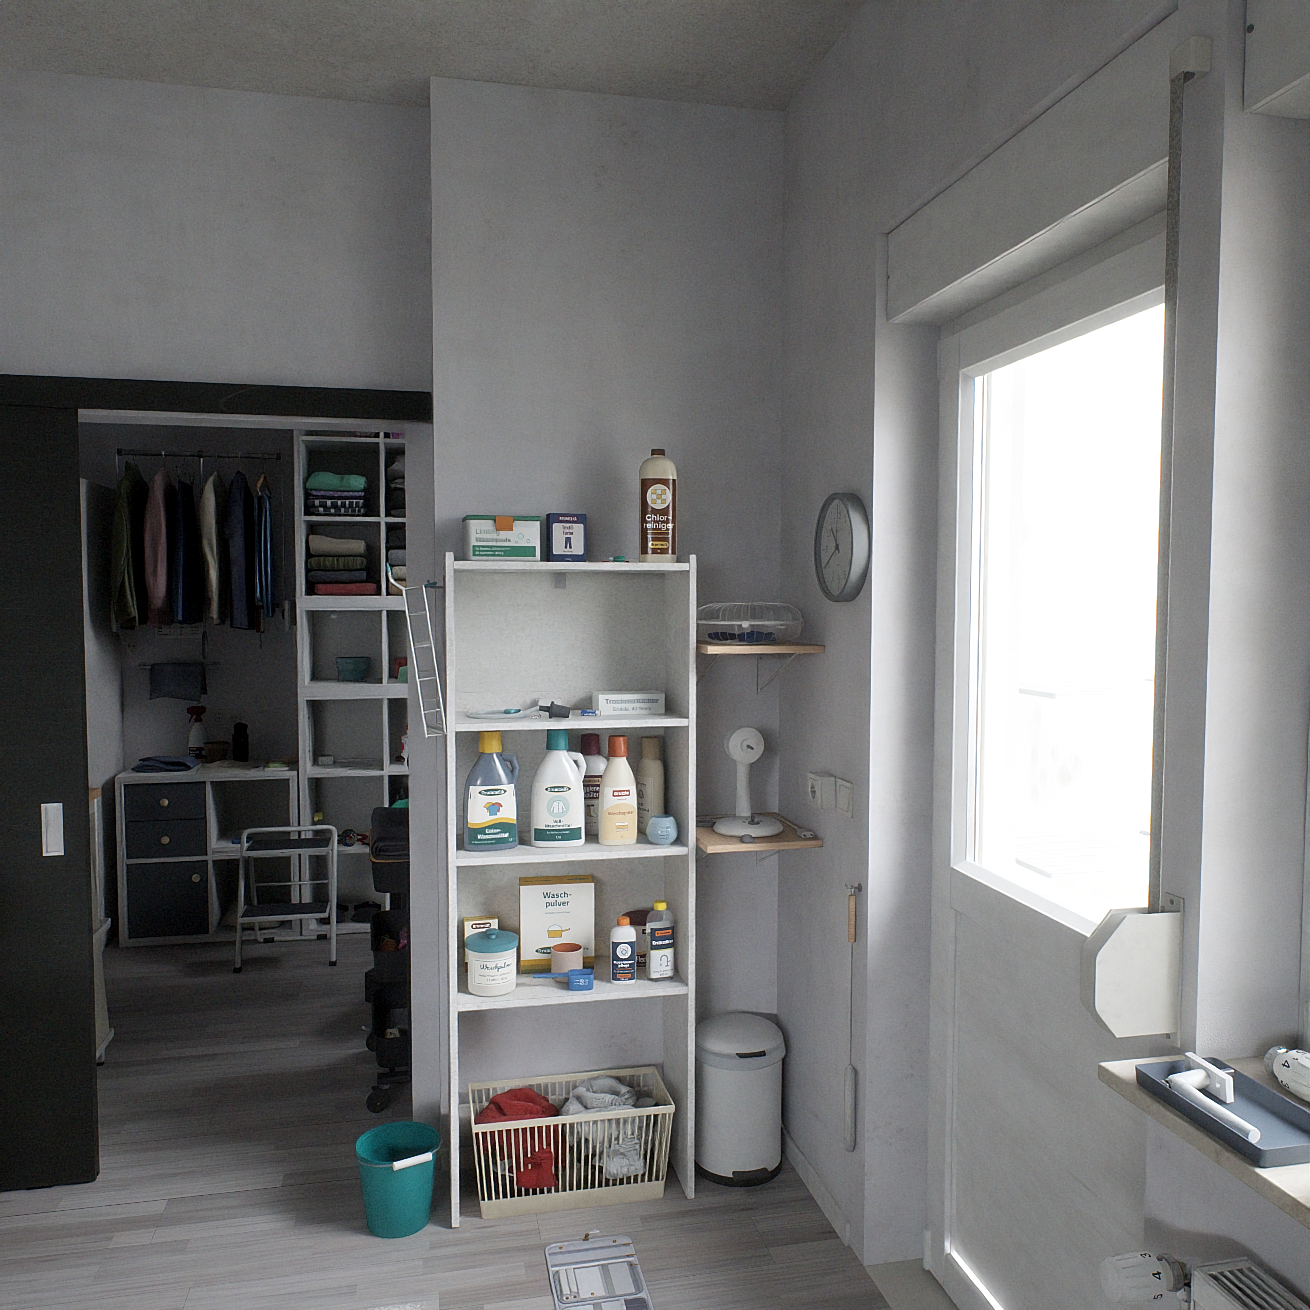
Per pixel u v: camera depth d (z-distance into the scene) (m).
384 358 2.895
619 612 2.873
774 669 2.984
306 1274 2.419
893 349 2.345
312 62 2.637
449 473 2.768
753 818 2.710
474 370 2.767
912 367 2.357
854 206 2.439
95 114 2.714
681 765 2.727
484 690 2.808
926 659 2.402
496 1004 2.586
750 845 2.618
